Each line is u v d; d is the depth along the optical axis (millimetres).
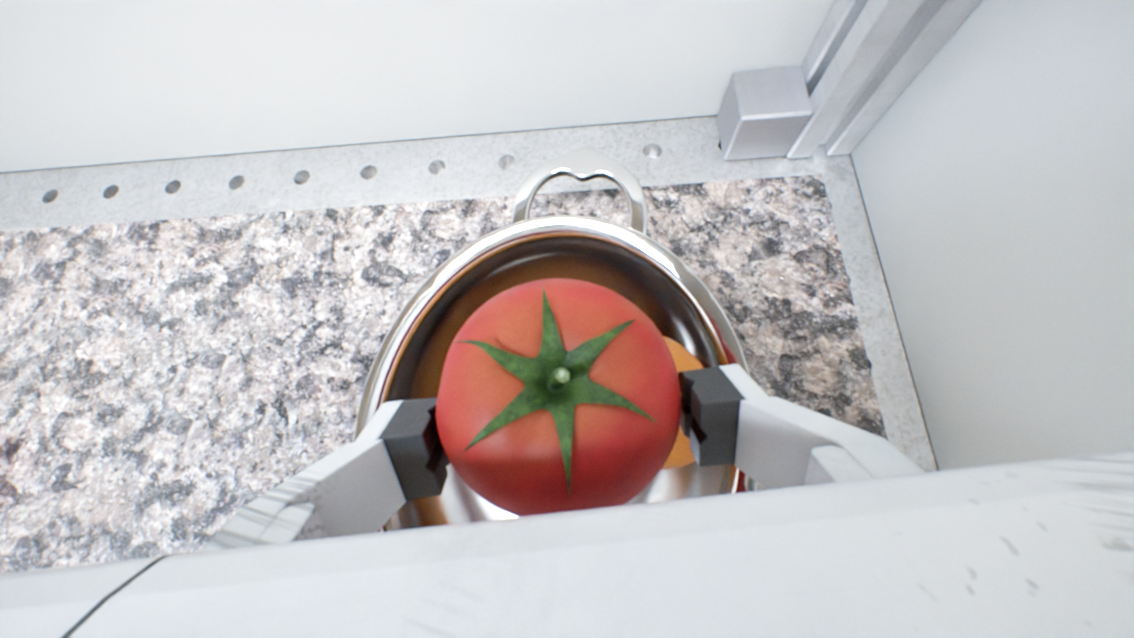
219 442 221
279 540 58
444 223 251
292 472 213
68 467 224
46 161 288
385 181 268
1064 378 138
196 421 226
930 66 186
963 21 167
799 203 236
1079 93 130
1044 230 142
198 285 252
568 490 73
